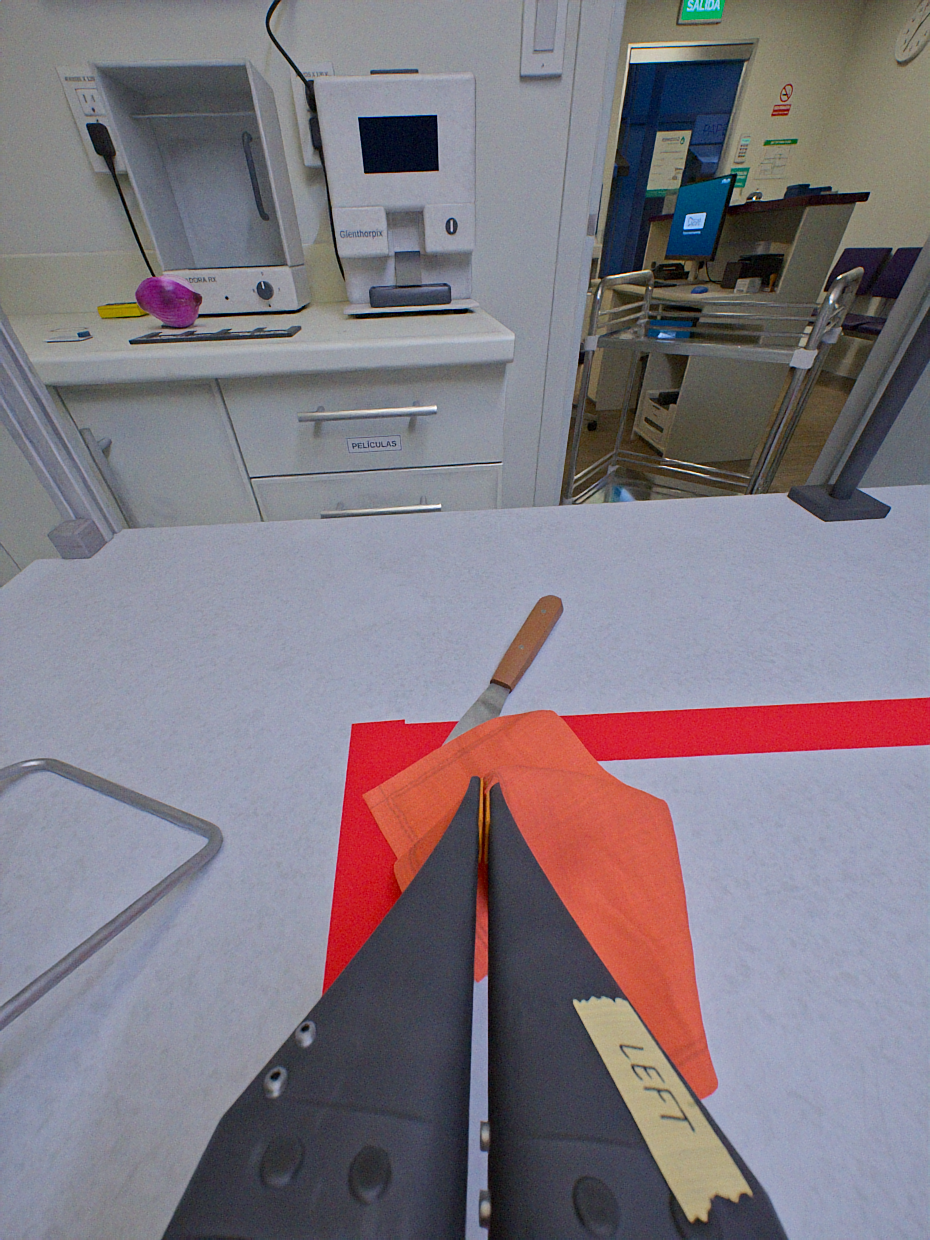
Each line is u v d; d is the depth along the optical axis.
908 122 3.314
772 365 2.257
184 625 0.350
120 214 0.849
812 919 0.187
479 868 0.199
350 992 0.075
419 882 0.105
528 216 0.894
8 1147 0.147
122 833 0.225
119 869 0.212
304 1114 0.057
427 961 0.082
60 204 0.835
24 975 0.182
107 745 0.266
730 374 2.268
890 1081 0.152
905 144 3.342
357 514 0.639
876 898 0.192
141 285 0.610
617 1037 0.068
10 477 0.608
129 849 0.219
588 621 0.337
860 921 0.186
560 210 0.892
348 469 0.636
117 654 0.327
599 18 0.740
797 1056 0.157
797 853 0.207
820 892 0.195
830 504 0.442
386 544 0.436
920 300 1.082
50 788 0.245
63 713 0.286
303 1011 0.170
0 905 0.202
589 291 4.203
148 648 0.331
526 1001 0.074
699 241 2.441
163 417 0.576
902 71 3.334
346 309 0.664
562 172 0.858
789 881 0.198
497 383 0.581
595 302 1.299
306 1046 0.066
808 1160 0.139
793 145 4.005
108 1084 0.157
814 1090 0.150
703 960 0.178
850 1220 0.131
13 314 0.902
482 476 0.657
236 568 0.411
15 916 0.198
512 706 0.278
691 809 0.224
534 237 0.914
